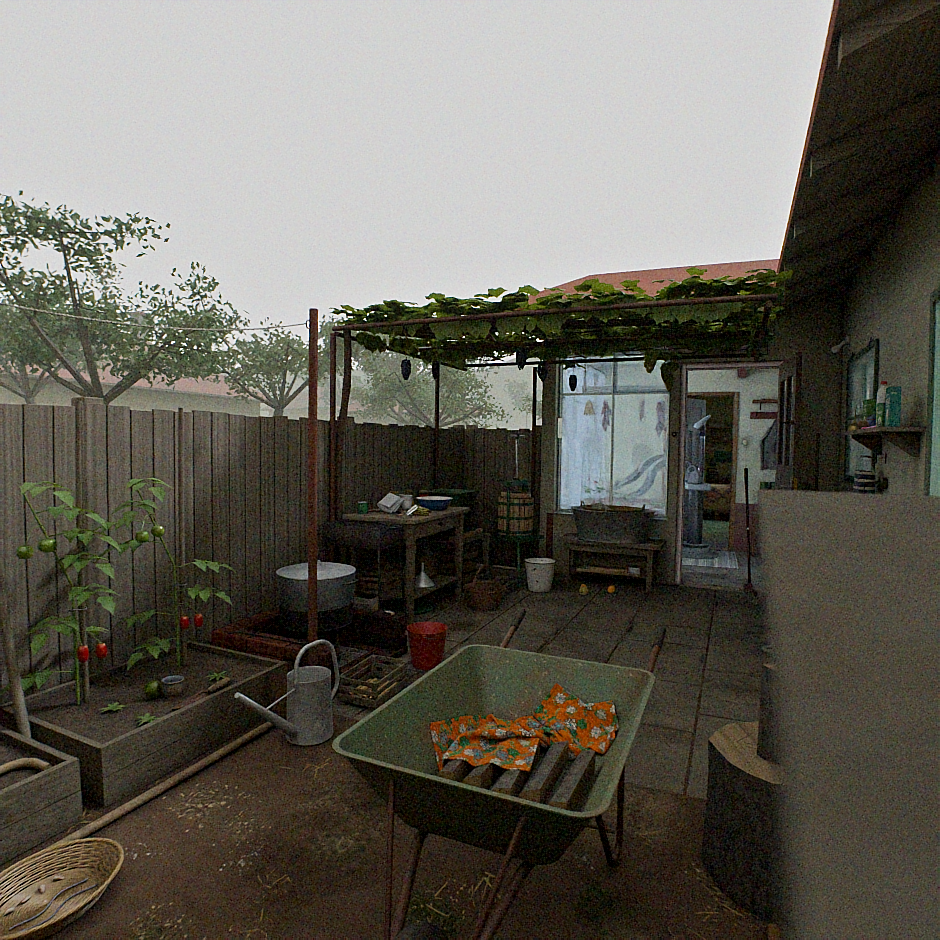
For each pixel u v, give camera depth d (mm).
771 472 7092
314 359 2721
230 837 1869
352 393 17026
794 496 501
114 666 2706
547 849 1212
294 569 3306
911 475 2840
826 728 203
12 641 2111
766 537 404
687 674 3322
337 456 4250
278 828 1926
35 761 1865
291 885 1668
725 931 1511
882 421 2861
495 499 6178
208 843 1834
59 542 2513
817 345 4940
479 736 1688
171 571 3051
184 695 2498
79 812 1896
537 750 1683
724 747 1722
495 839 1268
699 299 3198
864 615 283
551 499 5936
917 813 162
